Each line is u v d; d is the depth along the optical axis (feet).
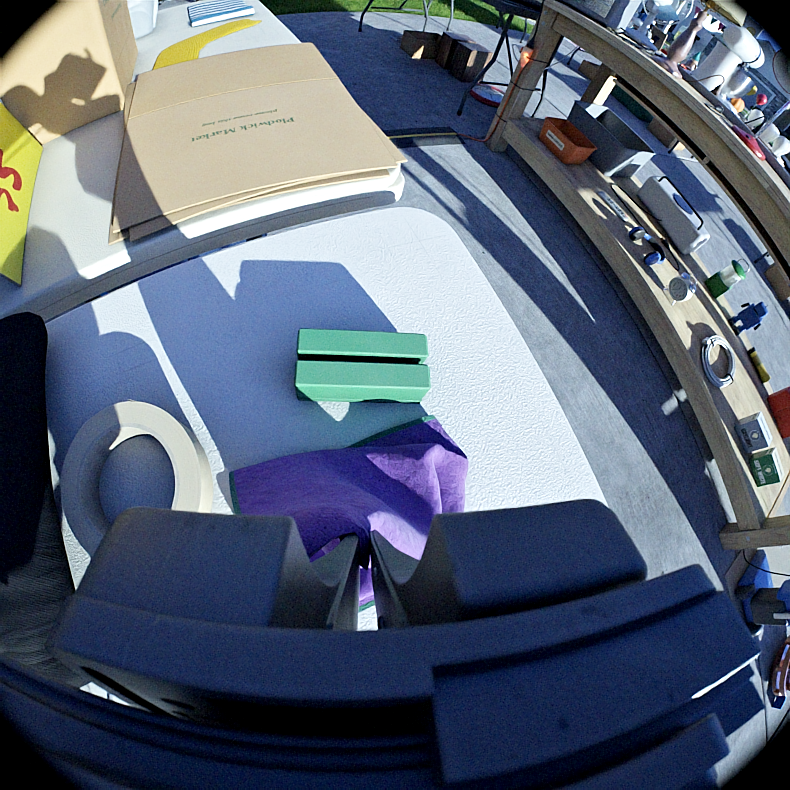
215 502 0.727
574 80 8.281
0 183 0.697
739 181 2.244
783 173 2.051
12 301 0.758
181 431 0.687
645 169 6.676
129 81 1.190
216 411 0.795
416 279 1.020
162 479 0.717
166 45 1.443
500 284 4.224
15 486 0.479
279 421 0.816
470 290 1.042
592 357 4.128
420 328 0.966
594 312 4.404
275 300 0.919
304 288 0.946
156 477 0.715
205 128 1.068
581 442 3.697
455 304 1.014
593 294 4.522
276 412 0.822
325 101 1.226
